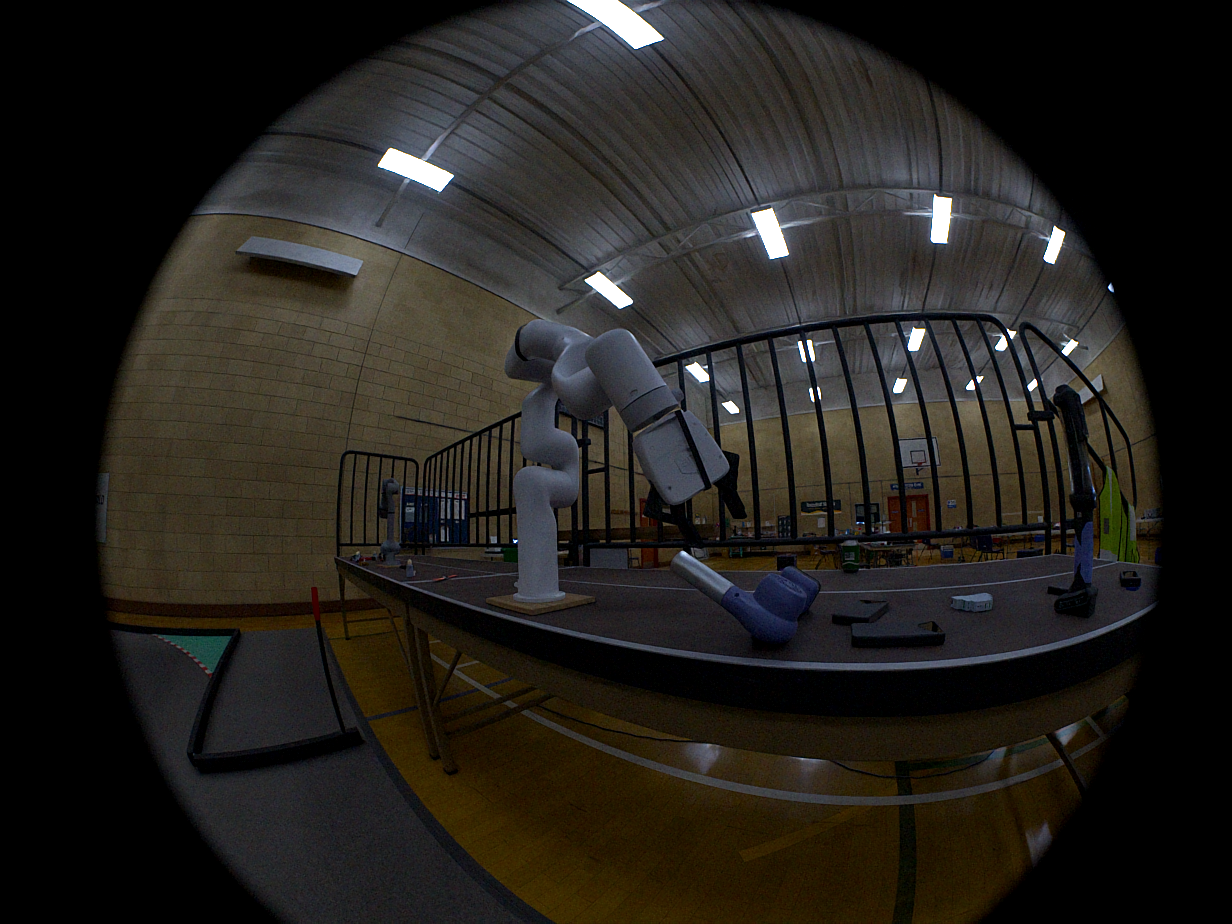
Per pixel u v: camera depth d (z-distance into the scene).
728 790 0.921
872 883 0.301
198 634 0.975
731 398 14.247
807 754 0.320
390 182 2.614
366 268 3.109
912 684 0.239
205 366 1.212
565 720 1.520
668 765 1.126
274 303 1.950
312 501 2.979
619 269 6.628
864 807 0.626
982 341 5.889
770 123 2.178
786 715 0.344
